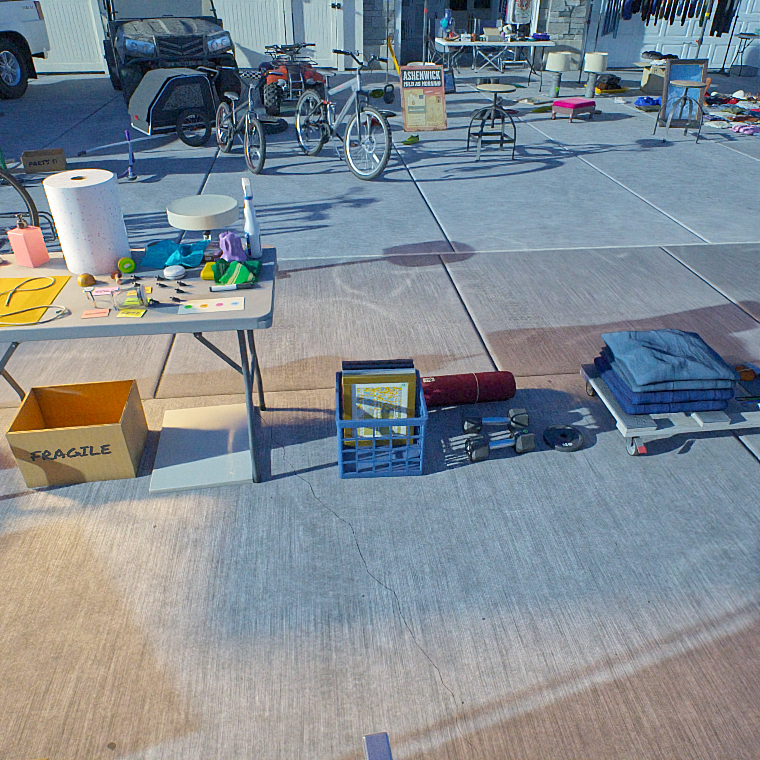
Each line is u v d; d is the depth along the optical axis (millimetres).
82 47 11367
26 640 1760
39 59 11385
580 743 1538
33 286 2033
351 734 1554
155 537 2091
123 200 5157
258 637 1780
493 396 2708
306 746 1528
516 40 10005
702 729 1567
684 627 1817
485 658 1732
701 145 7079
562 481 2342
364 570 1986
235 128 6118
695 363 2352
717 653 1747
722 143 7185
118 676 1674
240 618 1832
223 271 2106
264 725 1570
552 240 4462
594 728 1570
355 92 5437
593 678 1683
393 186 5548
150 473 2358
